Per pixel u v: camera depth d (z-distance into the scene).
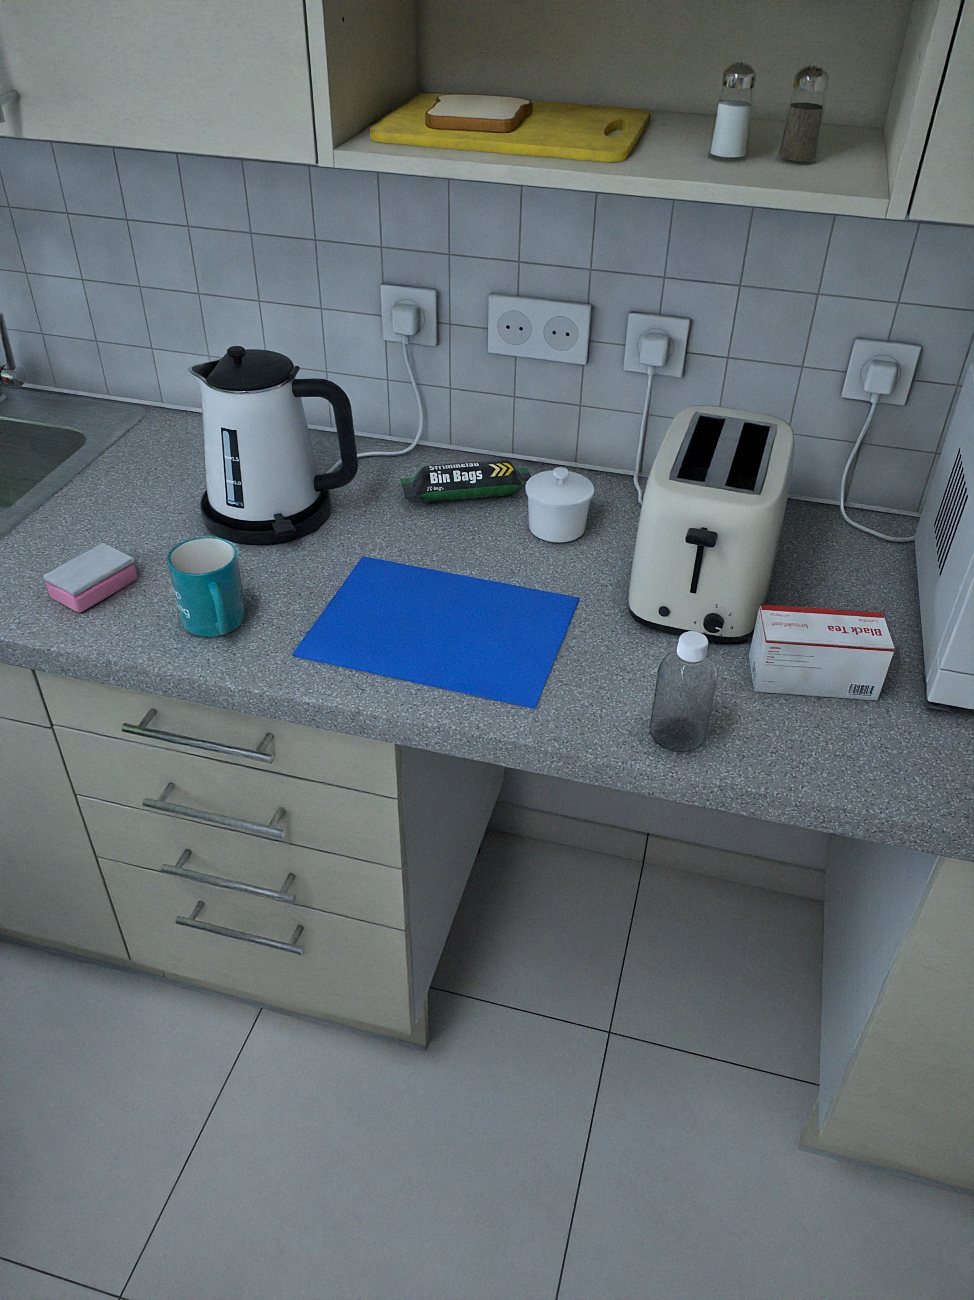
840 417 1.460
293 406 1.377
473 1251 1.555
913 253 1.309
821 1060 1.625
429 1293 1.511
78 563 1.336
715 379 1.475
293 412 1.380
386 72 1.212
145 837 1.519
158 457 1.623
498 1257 1.549
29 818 1.570
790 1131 1.702
